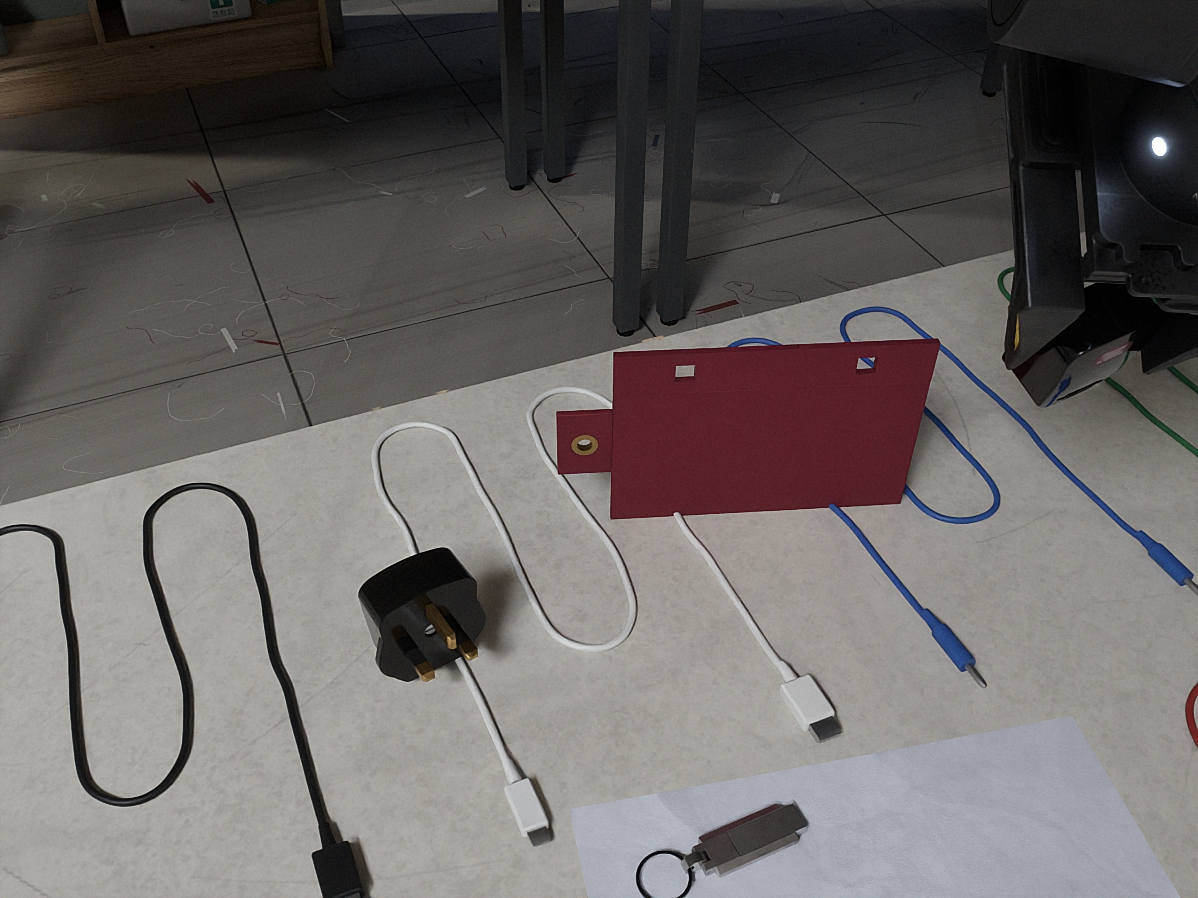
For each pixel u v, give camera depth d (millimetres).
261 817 498
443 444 679
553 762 520
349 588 595
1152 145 366
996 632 577
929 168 2505
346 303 2108
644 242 2268
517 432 687
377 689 549
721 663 562
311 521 631
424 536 623
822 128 2640
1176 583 602
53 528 625
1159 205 379
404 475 659
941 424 690
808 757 523
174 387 1924
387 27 3052
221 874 478
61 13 2732
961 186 2449
